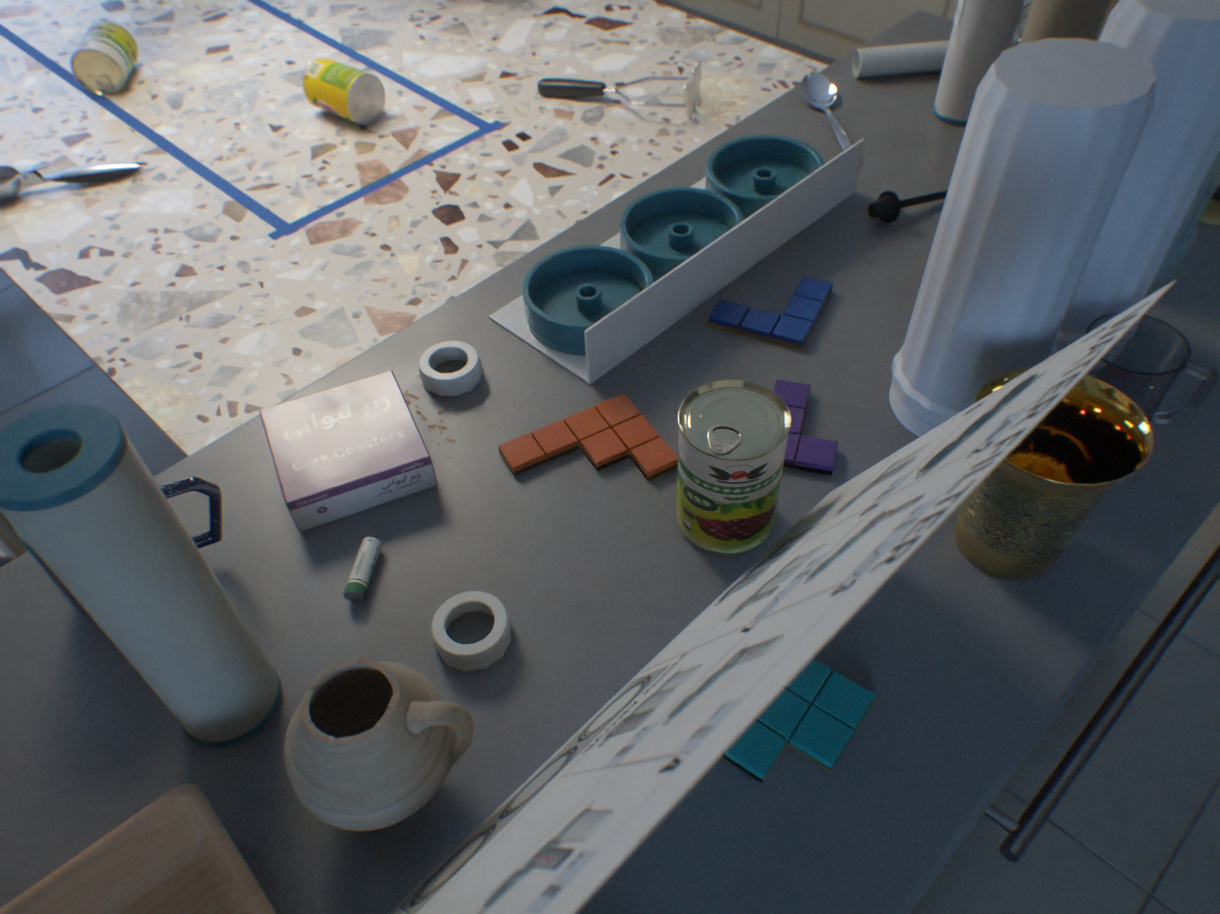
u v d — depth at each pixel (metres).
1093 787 1.473
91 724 0.624
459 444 0.775
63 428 0.451
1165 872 1.391
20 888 0.558
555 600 0.669
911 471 0.502
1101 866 1.398
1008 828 0.688
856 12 2.692
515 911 0.313
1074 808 1.453
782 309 0.869
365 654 0.648
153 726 0.620
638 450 0.747
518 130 1.456
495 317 0.877
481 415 0.796
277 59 1.644
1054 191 0.576
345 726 0.580
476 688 0.626
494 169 1.386
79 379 2.206
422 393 0.817
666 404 0.795
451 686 0.628
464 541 0.708
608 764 0.413
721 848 0.551
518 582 0.681
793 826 0.558
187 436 1.049
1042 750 1.514
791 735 0.590
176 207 1.353
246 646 0.577
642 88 1.523
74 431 0.450
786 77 1.523
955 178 0.631
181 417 1.069
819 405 0.785
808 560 0.493
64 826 0.580
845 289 0.884
